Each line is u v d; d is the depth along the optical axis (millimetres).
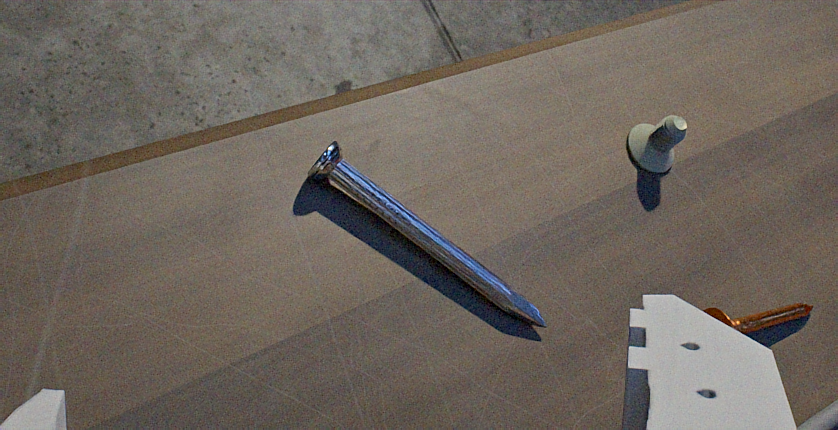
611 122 186
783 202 197
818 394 169
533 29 1307
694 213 182
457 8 1258
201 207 134
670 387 87
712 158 194
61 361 113
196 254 129
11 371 110
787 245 189
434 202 154
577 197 170
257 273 132
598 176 175
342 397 127
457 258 145
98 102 929
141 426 113
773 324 170
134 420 113
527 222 161
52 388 111
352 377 130
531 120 176
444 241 145
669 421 81
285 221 139
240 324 127
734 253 181
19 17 942
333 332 132
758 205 192
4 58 909
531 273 155
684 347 98
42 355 113
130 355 118
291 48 1084
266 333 128
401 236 147
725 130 202
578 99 185
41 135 881
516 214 161
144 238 127
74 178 128
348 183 143
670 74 204
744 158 199
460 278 148
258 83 1033
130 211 129
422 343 138
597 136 182
